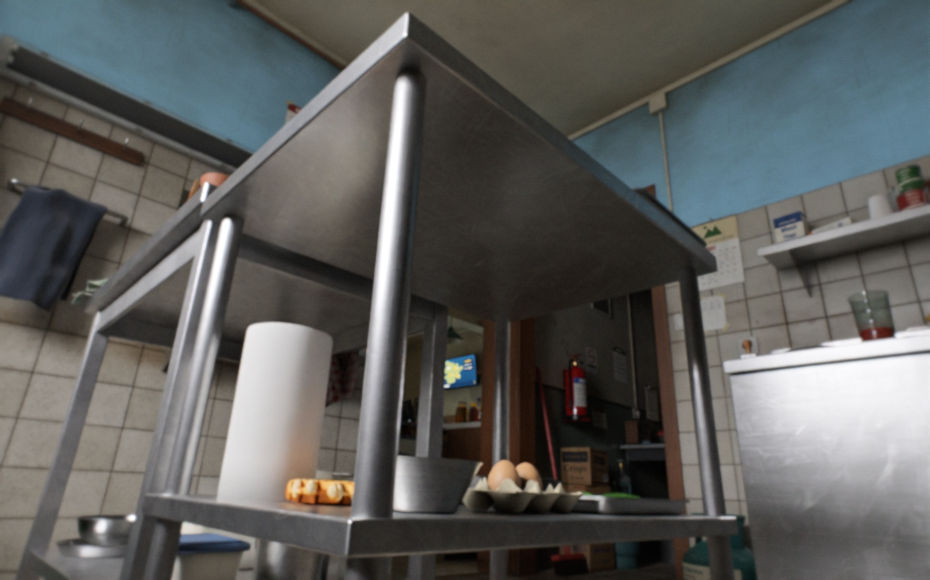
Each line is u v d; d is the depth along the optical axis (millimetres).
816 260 2327
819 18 2623
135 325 1507
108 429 1874
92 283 1441
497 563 1052
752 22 2708
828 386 1613
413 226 470
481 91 547
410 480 479
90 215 1901
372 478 387
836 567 1486
